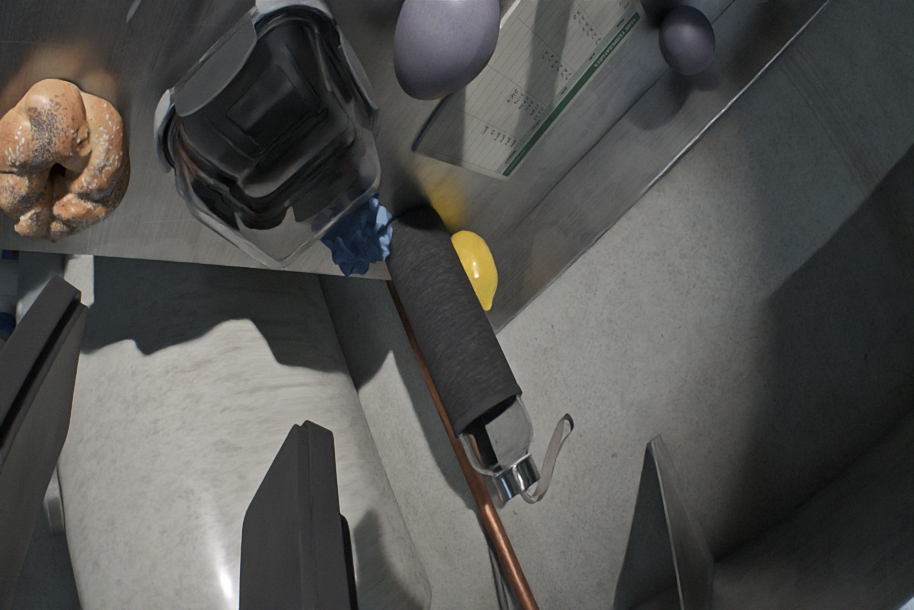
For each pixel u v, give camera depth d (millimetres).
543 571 541
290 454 71
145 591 296
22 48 121
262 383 431
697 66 342
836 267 334
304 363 491
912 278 272
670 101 438
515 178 469
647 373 470
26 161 139
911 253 273
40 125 137
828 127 332
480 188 449
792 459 359
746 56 378
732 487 401
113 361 367
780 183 373
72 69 149
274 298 500
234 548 337
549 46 322
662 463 440
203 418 376
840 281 331
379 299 733
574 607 511
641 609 437
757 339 392
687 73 357
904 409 275
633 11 329
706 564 403
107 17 145
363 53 253
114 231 237
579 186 510
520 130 396
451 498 637
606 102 436
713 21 399
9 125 127
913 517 173
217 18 183
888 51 271
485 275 457
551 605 531
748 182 397
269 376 441
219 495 352
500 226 541
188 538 324
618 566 479
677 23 329
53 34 130
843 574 208
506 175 446
